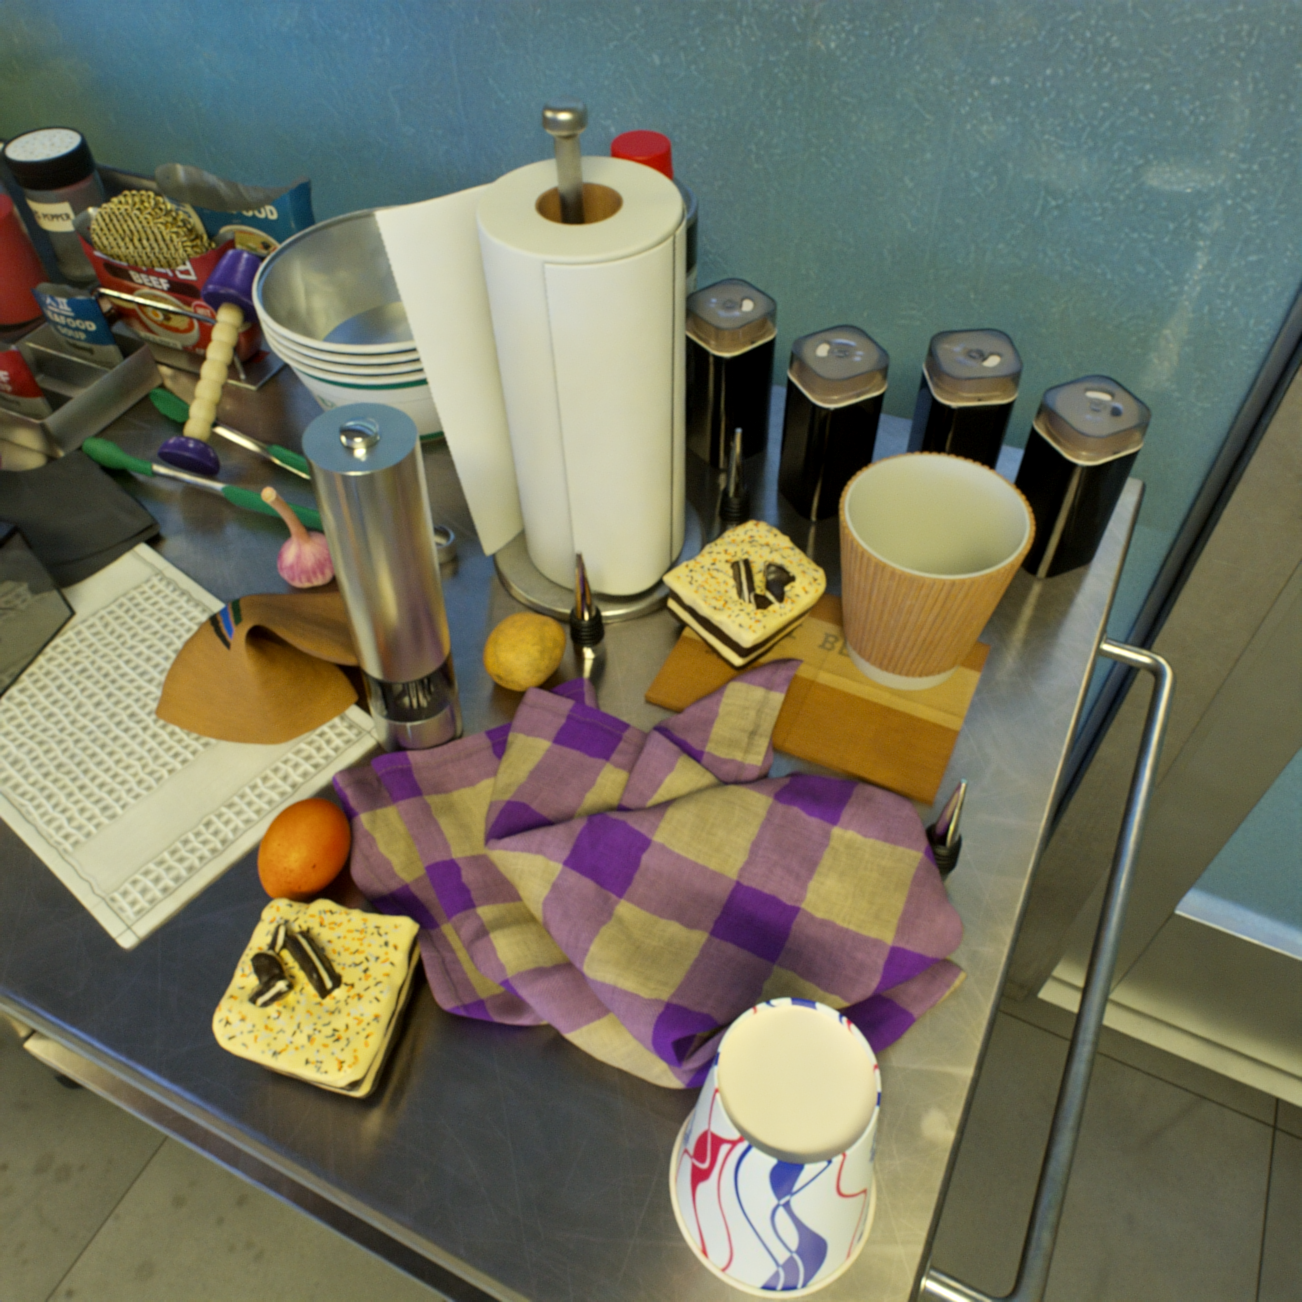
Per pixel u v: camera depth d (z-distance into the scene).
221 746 0.623
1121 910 0.569
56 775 0.612
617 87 3.211
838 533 0.731
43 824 0.591
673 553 0.693
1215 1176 1.241
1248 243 2.560
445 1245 0.456
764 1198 0.373
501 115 3.104
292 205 0.847
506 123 3.069
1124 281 2.466
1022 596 0.690
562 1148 0.479
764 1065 0.378
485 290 0.613
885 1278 0.444
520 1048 0.508
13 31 3.585
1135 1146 1.263
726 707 0.618
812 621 0.674
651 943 0.516
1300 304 0.673
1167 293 2.430
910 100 3.109
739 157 2.905
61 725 0.635
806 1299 0.439
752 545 0.660
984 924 0.544
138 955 0.543
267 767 0.613
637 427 0.588
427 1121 0.488
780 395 0.833
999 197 2.731
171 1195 1.251
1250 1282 1.172
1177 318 2.365
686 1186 0.437
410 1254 1.065
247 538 0.740
